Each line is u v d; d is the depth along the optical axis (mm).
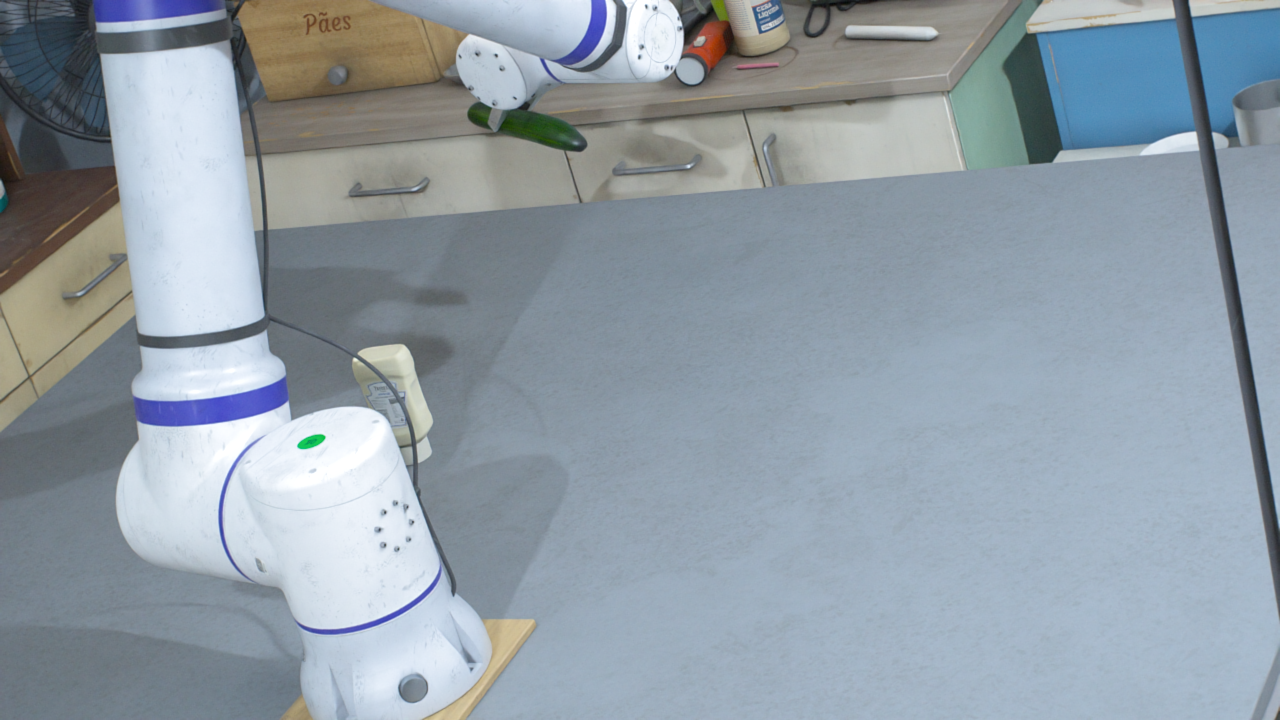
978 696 2490
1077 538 2689
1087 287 3186
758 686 2610
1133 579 2594
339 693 2724
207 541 2738
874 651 2608
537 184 4089
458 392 3421
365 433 2664
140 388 2757
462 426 3327
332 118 4268
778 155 3877
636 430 3182
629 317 3481
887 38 3866
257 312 2769
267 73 4406
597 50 2967
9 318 4063
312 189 4286
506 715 2692
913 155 3781
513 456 3212
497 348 3510
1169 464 2768
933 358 3133
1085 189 3439
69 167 4829
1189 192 3344
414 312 3699
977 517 2781
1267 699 2391
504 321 3583
